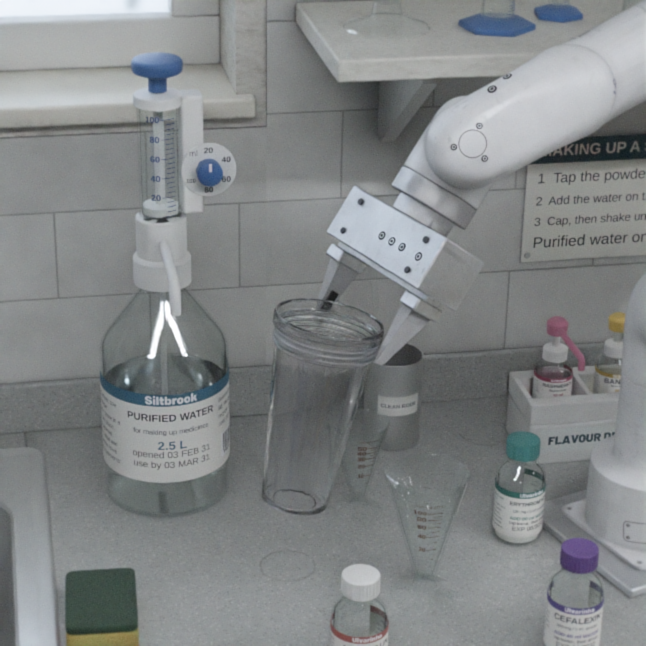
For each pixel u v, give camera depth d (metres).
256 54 1.753
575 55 1.406
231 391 1.899
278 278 1.859
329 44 1.582
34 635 1.519
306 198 1.825
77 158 1.757
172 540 1.673
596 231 1.907
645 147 1.874
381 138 1.790
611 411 1.812
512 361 1.953
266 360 1.899
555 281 1.927
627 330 1.600
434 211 1.461
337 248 1.520
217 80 1.814
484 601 1.585
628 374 1.606
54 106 1.722
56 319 1.829
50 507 1.727
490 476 1.801
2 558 1.748
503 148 1.400
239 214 1.818
